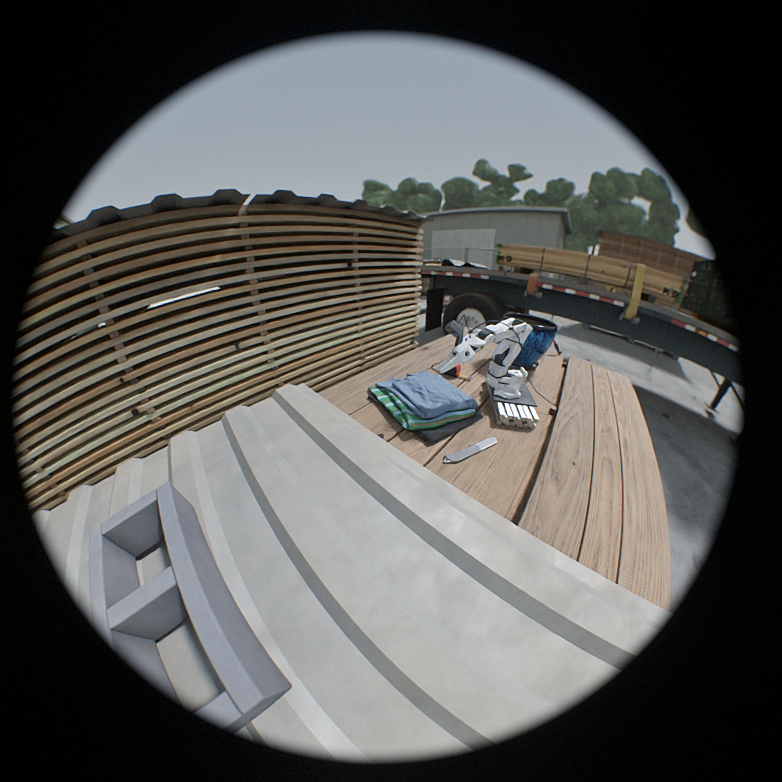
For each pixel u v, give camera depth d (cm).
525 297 301.7
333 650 20.9
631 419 57.1
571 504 36.9
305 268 93.6
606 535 29.4
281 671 16.7
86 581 18.6
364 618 23.7
